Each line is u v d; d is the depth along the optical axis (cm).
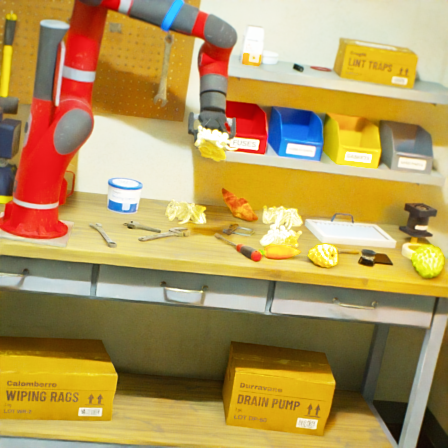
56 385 369.5
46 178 334.0
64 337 414.5
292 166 375.1
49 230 342.1
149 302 354.0
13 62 372.6
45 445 367.9
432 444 434.2
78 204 379.5
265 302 357.6
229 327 421.5
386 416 444.6
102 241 347.6
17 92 376.5
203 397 407.5
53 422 373.3
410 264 372.6
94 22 341.2
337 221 406.9
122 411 388.0
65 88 346.5
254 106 389.2
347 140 397.8
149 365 423.2
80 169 391.7
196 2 372.9
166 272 349.5
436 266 357.1
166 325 418.0
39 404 370.7
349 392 430.1
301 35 383.9
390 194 409.9
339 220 408.5
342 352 431.5
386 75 370.8
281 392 385.8
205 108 333.9
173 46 377.5
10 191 368.4
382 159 390.3
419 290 356.7
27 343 385.7
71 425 373.2
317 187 405.3
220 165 397.7
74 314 411.7
